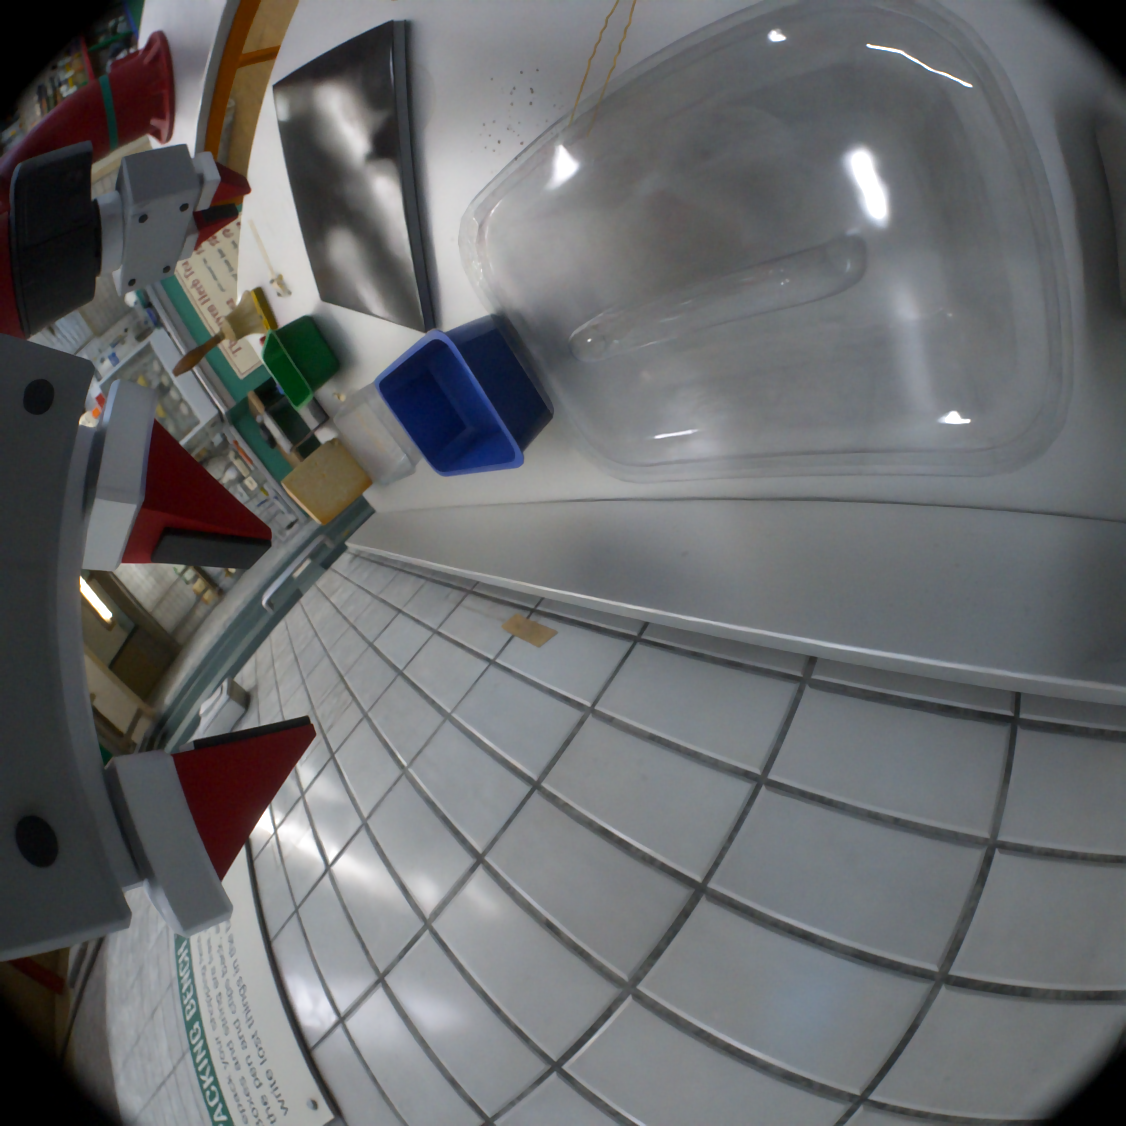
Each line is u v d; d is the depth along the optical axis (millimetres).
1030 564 101
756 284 136
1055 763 70
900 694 134
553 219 158
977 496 132
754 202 109
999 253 63
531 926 134
